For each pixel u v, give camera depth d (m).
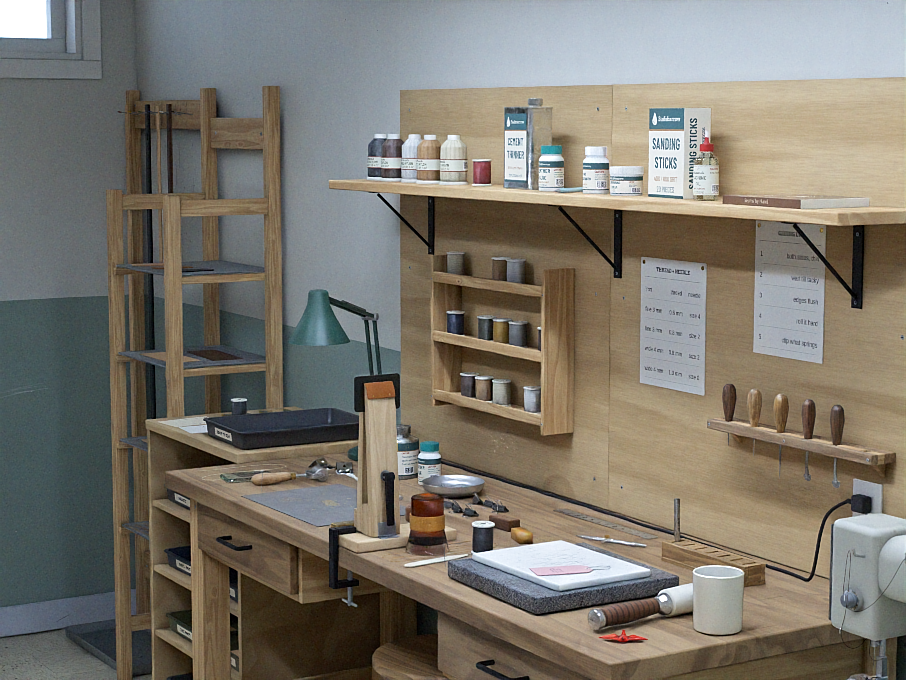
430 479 4.120
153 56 5.990
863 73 3.203
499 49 4.202
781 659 3.052
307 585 3.886
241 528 4.082
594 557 3.310
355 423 4.635
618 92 3.787
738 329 3.504
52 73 5.964
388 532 3.571
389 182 4.320
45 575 6.142
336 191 4.939
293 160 5.152
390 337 4.730
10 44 5.989
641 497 3.805
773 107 3.380
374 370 4.816
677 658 2.885
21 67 5.910
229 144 5.421
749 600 3.187
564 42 3.978
